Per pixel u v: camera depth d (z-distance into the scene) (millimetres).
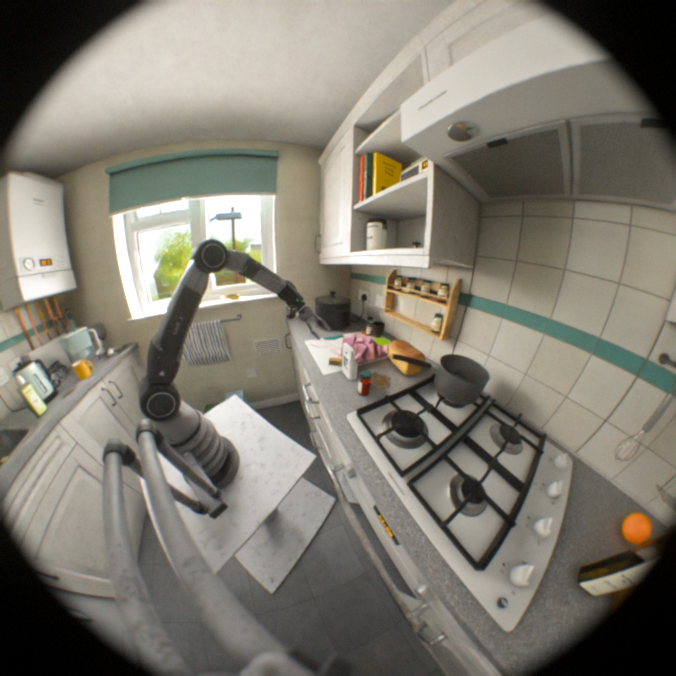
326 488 878
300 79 301
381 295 1059
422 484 266
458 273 570
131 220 571
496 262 422
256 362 1329
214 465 333
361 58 207
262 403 1490
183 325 277
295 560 457
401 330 951
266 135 651
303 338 961
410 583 161
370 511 324
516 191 252
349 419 449
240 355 1242
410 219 708
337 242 871
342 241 801
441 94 114
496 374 476
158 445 121
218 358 1124
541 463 220
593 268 162
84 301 469
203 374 1140
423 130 180
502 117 90
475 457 298
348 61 223
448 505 214
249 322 1185
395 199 509
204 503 188
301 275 1230
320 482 915
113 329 658
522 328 380
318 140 763
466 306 573
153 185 499
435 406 470
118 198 400
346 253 785
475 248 473
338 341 934
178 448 257
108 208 390
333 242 916
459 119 130
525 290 353
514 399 410
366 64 232
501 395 457
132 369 716
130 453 91
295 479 411
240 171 726
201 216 837
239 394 1271
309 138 737
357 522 306
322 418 655
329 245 981
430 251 380
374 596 304
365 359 730
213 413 599
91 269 449
